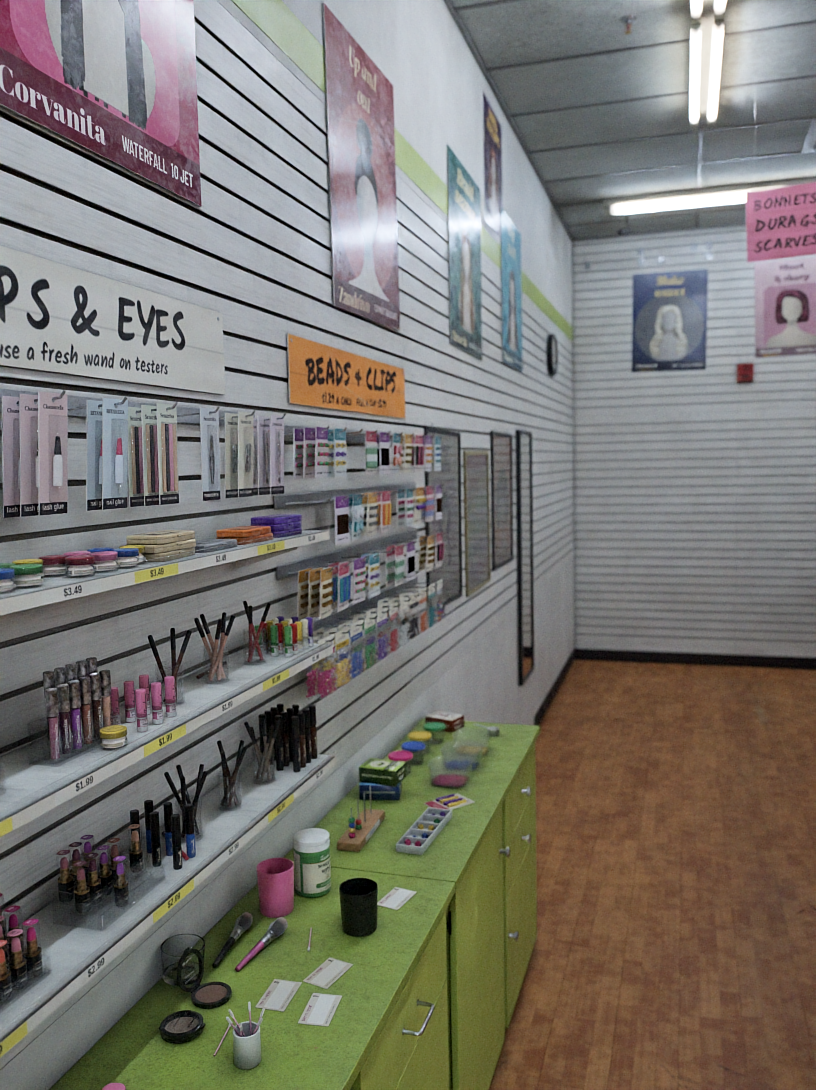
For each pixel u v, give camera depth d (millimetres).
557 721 6075
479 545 4239
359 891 1876
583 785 4872
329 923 1867
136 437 1530
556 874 3832
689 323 7381
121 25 1530
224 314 1898
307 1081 1386
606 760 5267
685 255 7341
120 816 1558
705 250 7291
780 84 4463
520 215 5250
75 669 1305
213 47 1843
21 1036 1076
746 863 3889
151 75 1618
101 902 1378
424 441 3063
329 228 2450
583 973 3086
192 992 1614
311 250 2334
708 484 7463
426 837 2264
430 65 3398
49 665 1381
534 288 5737
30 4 1316
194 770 1794
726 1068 2583
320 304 2395
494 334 4561
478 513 4213
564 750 5466
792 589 7349
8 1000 1125
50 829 1392
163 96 1656
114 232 1530
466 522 3962
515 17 3730
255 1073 1407
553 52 4063
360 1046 1467
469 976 2233
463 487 3947
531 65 4203
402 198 3076
